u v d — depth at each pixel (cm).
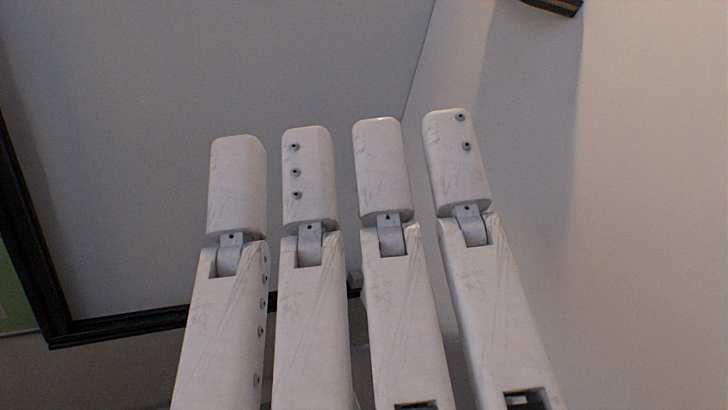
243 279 8.3
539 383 6.6
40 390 120.7
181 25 55.0
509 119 54.2
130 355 127.3
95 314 78.8
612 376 42.7
